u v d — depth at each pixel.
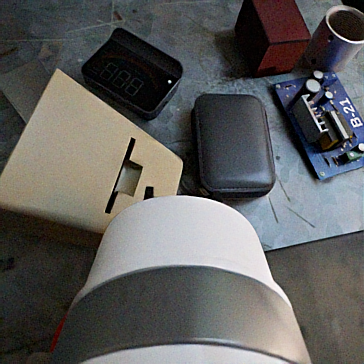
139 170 0.187
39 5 0.322
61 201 0.150
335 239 0.200
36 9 0.320
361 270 0.193
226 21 0.350
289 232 0.267
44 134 0.147
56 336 0.171
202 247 0.098
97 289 0.076
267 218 0.269
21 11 0.316
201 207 0.118
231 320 0.063
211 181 0.246
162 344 0.058
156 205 0.119
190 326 0.060
